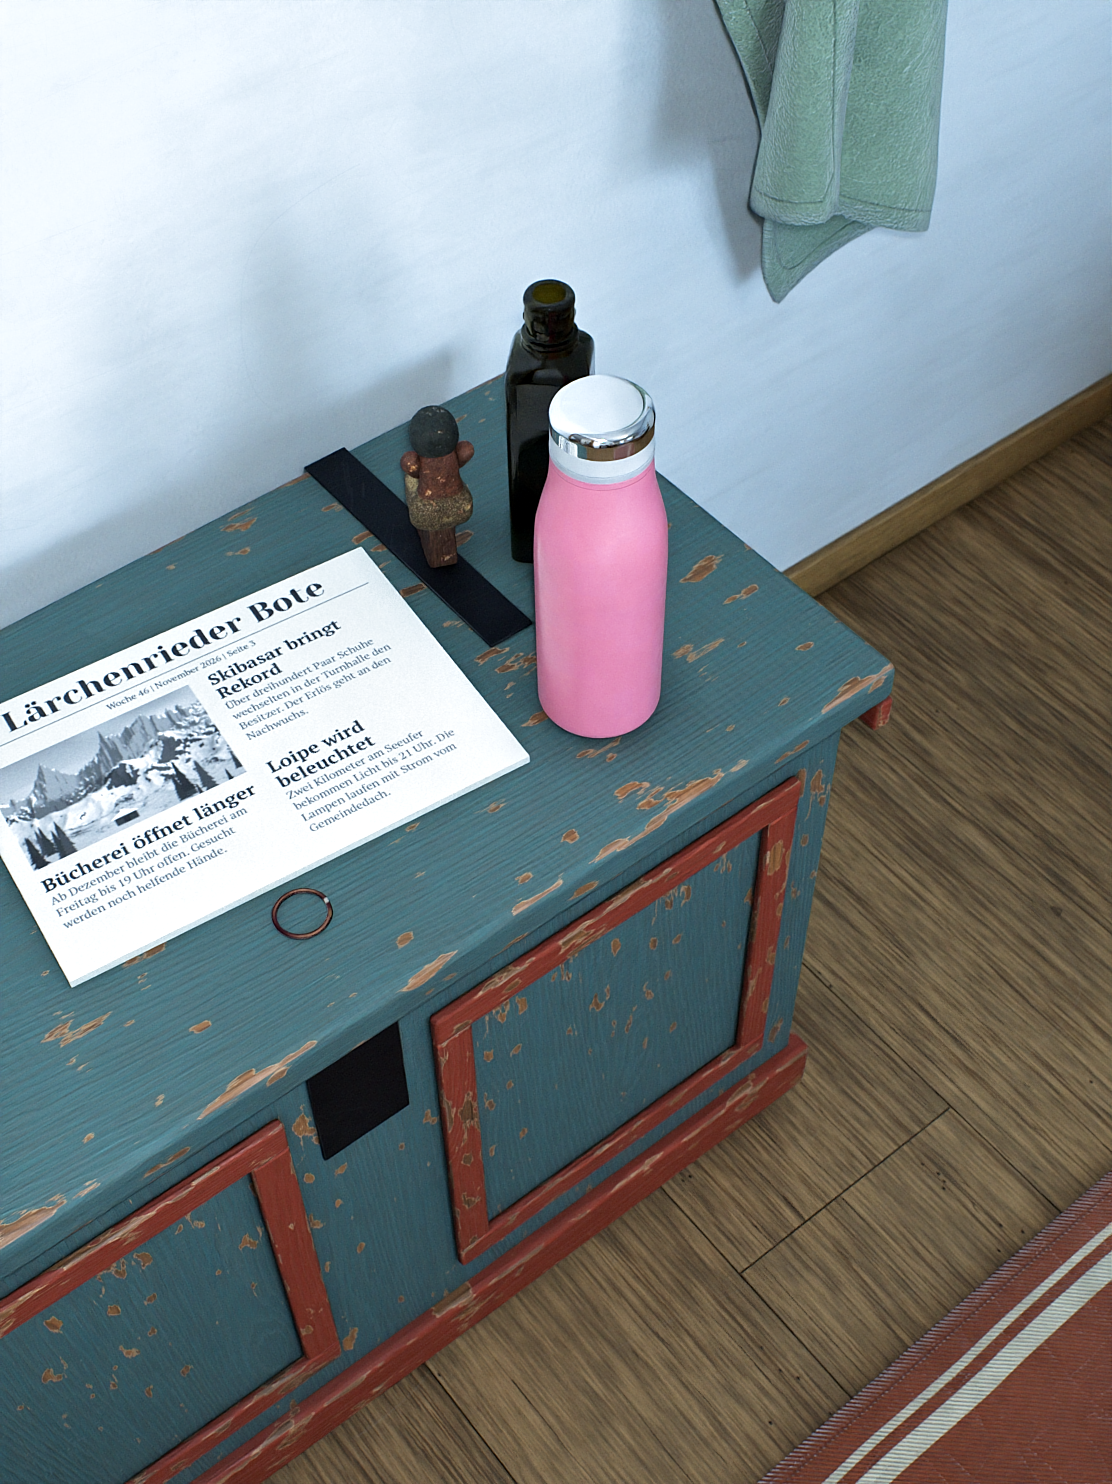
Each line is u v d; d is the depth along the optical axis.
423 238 1.251
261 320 1.205
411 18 1.130
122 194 1.077
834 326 1.627
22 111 1.002
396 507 1.196
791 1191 1.469
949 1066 1.539
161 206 1.099
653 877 1.109
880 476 1.840
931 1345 1.377
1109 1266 1.414
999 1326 1.386
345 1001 0.963
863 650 1.115
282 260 1.184
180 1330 1.097
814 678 1.101
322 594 1.143
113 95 1.032
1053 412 1.977
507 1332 1.399
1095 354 1.971
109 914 0.993
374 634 1.121
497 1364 1.383
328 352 1.260
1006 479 1.992
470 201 1.257
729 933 1.249
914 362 1.748
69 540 1.216
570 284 1.373
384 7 1.112
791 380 1.636
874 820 1.702
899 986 1.589
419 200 1.227
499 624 1.129
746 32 1.188
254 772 1.054
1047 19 1.545
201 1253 1.054
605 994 1.183
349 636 1.120
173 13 1.024
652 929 1.168
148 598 1.150
